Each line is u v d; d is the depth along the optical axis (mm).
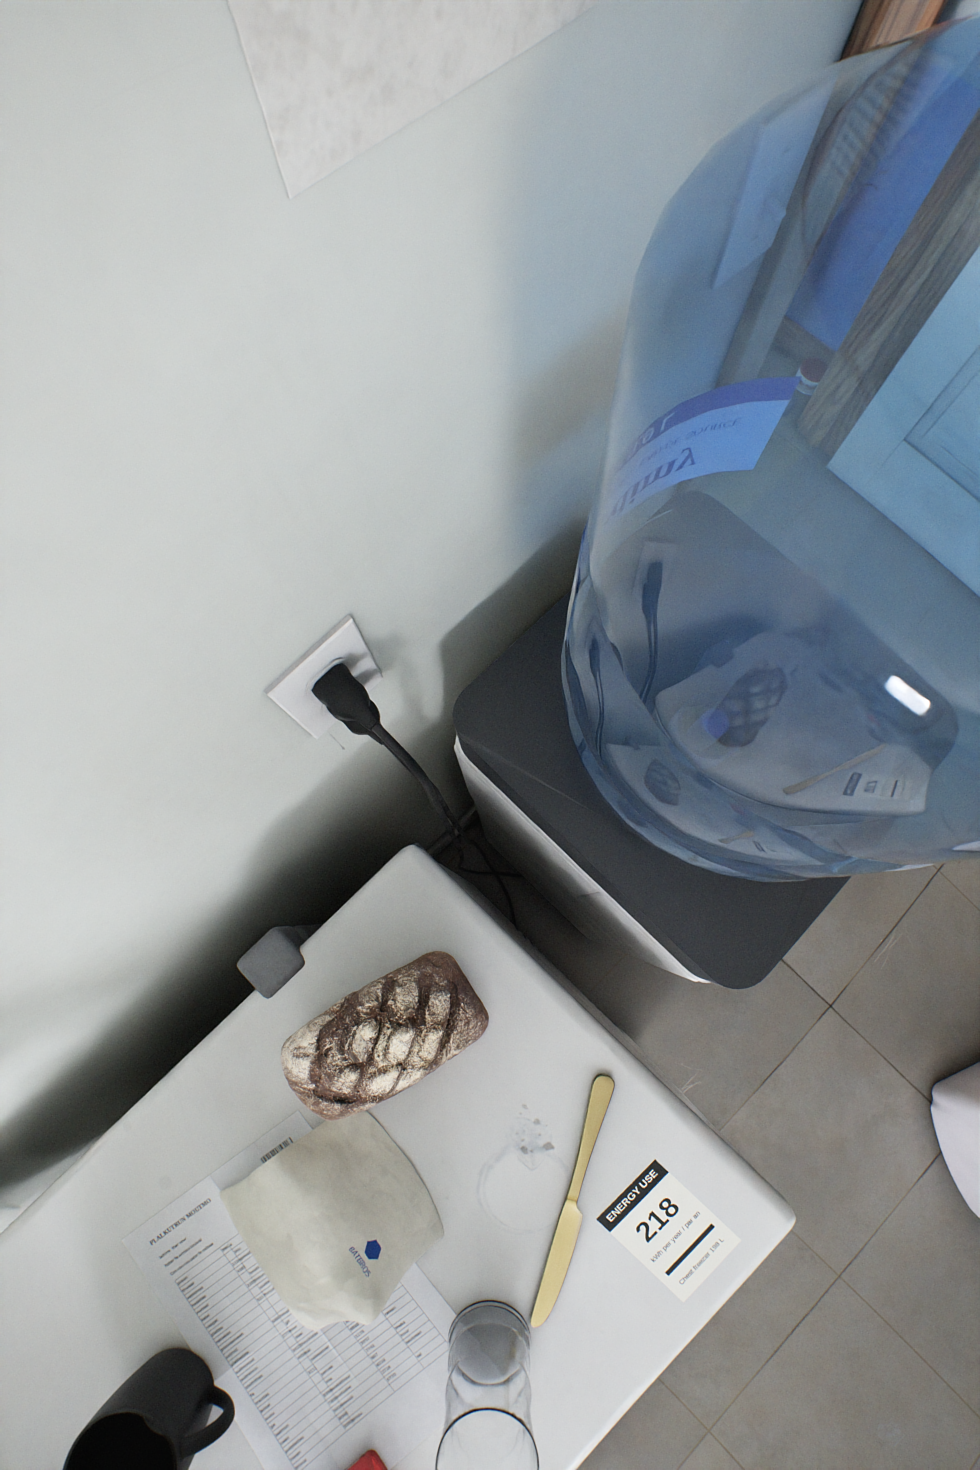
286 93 167
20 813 316
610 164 282
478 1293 556
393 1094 525
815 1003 1403
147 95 147
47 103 135
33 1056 562
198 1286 558
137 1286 559
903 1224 1289
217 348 216
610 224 317
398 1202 554
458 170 228
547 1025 612
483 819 1055
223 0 144
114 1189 579
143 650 304
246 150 172
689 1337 545
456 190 235
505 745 544
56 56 131
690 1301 551
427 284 264
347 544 371
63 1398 538
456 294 281
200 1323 550
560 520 587
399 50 179
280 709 457
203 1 142
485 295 294
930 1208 1295
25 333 166
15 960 415
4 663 244
